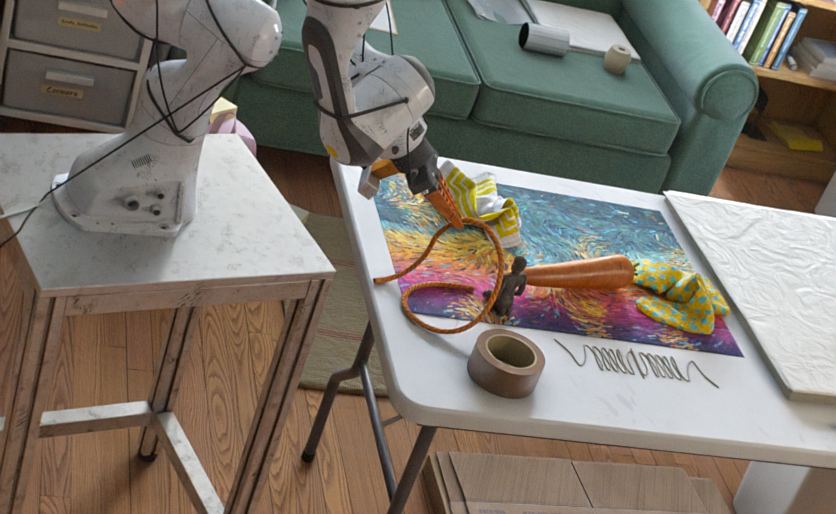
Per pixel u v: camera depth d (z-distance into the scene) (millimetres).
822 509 3010
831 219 2899
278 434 2353
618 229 2620
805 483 2985
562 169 3986
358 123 1906
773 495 3098
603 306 2373
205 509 2544
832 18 4921
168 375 2668
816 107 5141
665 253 2600
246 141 3270
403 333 2129
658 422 2141
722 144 4025
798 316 2510
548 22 4215
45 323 1963
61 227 2045
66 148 2225
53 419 2614
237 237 2165
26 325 1973
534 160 3949
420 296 2226
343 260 3613
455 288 2277
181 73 1997
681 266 2577
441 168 2498
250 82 3642
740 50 4654
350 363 3257
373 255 2286
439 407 2005
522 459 3066
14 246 2006
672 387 2234
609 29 4326
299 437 2998
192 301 2067
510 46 4008
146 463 2792
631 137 3938
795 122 5161
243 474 2413
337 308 3427
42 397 2039
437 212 2465
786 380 2315
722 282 2531
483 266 2361
